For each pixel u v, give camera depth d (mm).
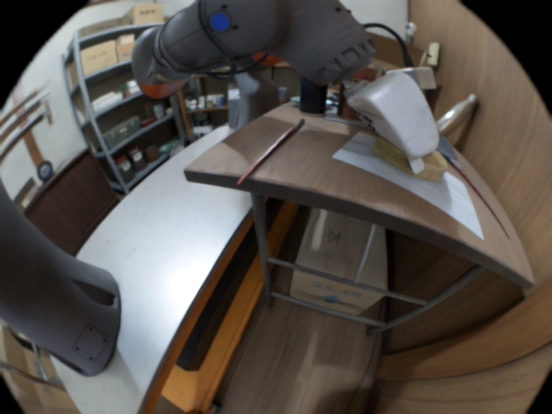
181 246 317
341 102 308
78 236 990
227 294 578
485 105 169
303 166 191
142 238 331
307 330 769
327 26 78
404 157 180
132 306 239
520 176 115
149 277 275
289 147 224
